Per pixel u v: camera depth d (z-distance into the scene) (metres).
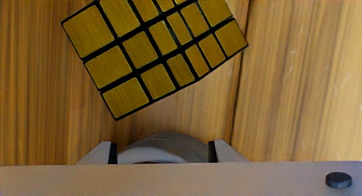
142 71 0.413
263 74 0.449
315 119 0.443
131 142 0.508
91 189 0.198
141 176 0.204
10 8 0.439
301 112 0.446
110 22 0.412
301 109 0.445
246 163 0.212
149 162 0.470
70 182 0.201
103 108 0.509
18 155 0.485
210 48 0.416
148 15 0.400
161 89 0.411
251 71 0.452
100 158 0.259
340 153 0.443
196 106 0.476
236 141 0.472
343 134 0.439
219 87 0.465
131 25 0.407
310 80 0.437
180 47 0.398
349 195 0.194
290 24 0.432
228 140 0.477
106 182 0.201
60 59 0.495
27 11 0.453
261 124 0.460
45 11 0.467
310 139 0.449
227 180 0.202
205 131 0.479
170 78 0.406
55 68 0.493
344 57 0.424
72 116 0.523
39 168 0.209
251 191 0.196
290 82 0.443
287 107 0.449
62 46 0.492
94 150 0.269
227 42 0.429
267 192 0.196
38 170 0.208
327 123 0.441
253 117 0.461
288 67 0.441
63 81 0.504
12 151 0.478
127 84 0.420
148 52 0.407
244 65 0.453
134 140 0.506
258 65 0.449
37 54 0.472
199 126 0.480
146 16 0.401
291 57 0.438
